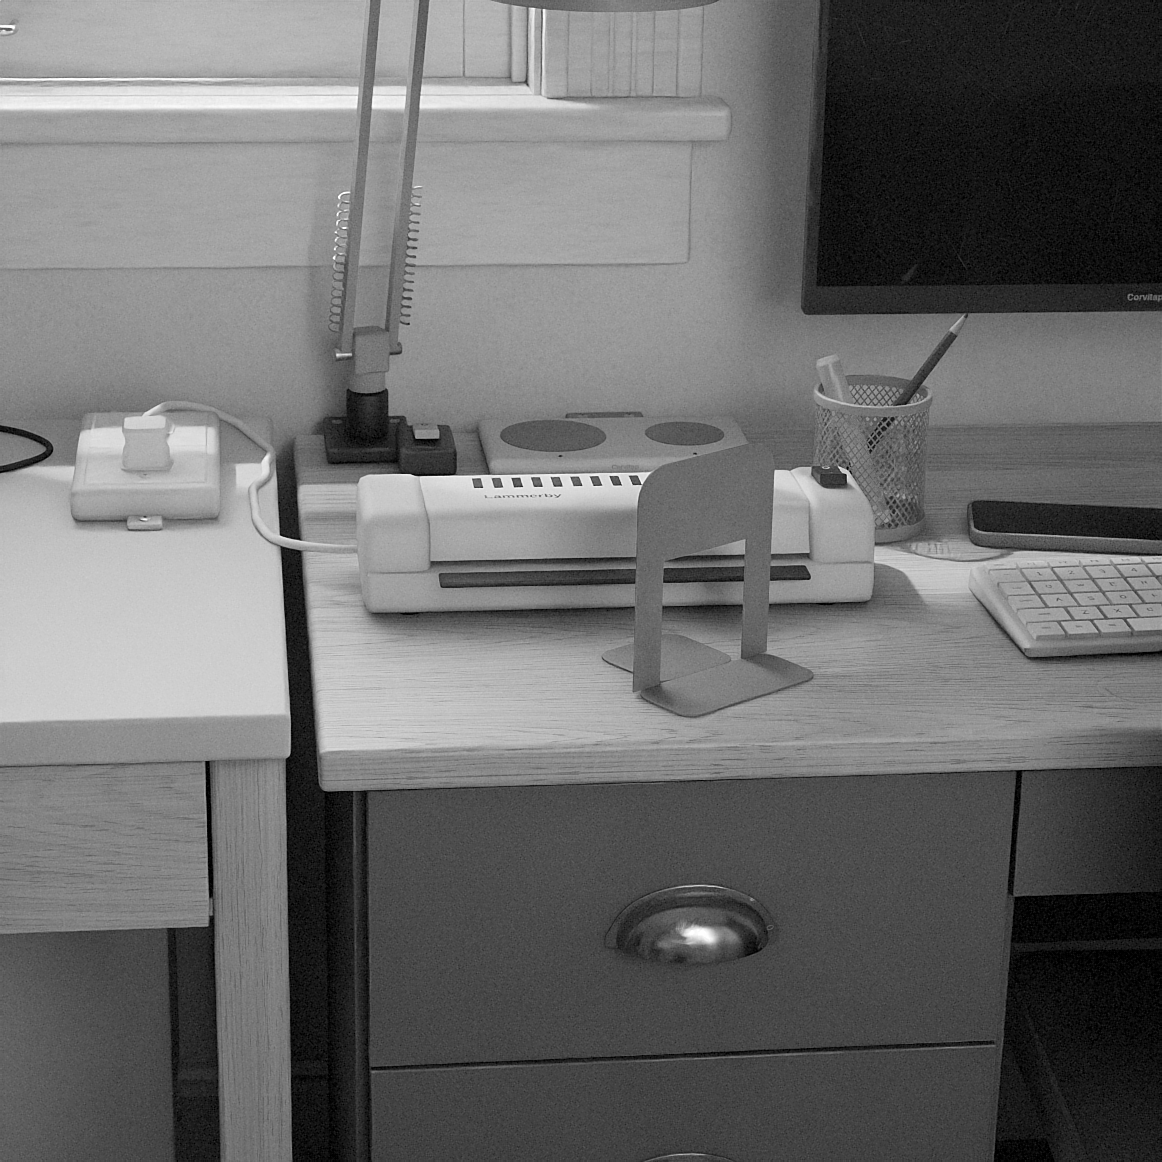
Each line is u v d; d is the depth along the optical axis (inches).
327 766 63.47
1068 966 78.61
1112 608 71.09
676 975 66.85
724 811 65.55
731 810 65.56
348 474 82.27
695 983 66.99
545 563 71.65
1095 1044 74.19
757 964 67.01
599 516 71.67
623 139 83.30
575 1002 66.78
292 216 84.09
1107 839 66.99
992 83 78.32
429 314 86.33
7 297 84.61
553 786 64.82
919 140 78.63
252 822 65.77
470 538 71.28
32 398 85.74
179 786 64.56
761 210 86.46
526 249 85.27
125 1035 80.70
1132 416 90.20
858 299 80.00
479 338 86.77
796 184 86.32
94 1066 80.92
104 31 84.65
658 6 65.06
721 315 87.44
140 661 66.65
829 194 78.84
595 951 66.38
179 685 65.31
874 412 76.18
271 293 85.52
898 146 78.61
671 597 71.78
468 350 86.86
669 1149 68.44
